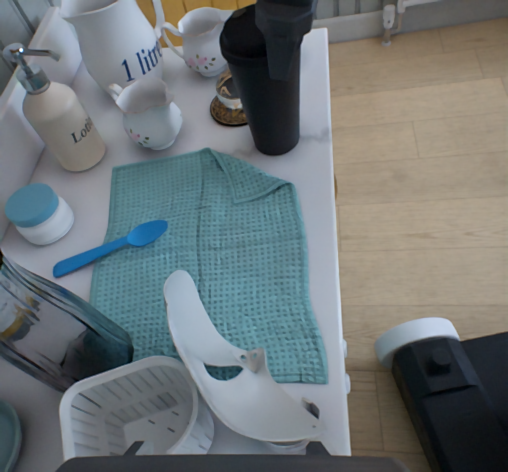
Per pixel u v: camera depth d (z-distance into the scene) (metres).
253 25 0.515
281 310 0.500
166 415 0.455
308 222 0.563
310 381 0.450
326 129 0.650
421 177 1.623
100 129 0.739
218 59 0.725
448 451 0.971
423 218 1.525
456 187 1.573
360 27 2.087
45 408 0.486
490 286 1.354
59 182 0.683
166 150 0.684
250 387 0.406
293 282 0.517
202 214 0.596
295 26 0.437
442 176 1.610
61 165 0.687
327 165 0.611
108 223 0.617
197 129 0.699
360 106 1.884
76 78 0.832
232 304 0.515
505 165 1.590
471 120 1.733
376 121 1.819
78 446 0.375
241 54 0.508
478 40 1.979
